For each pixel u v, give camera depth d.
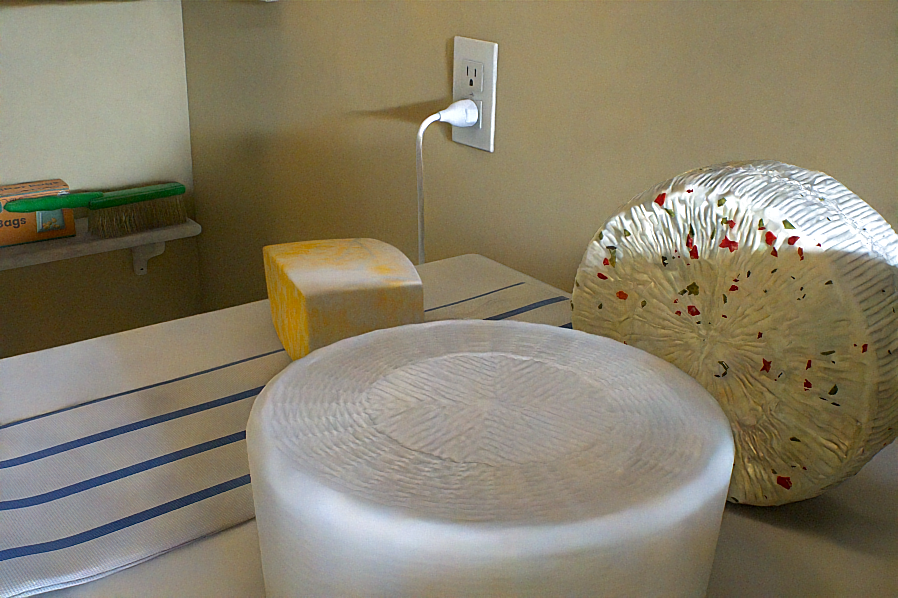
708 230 0.534
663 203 0.549
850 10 0.717
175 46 1.652
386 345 0.514
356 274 0.700
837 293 0.492
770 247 0.512
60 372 0.721
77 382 0.706
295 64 1.375
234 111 1.556
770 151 0.796
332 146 1.339
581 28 0.933
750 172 0.547
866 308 0.492
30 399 0.681
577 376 0.483
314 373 0.479
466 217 1.134
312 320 0.672
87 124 1.603
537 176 1.024
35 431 0.635
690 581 0.405
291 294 0.700
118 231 1.556
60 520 0.544
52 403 0.676
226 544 0.533
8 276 1.600
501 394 0.463
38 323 1.653
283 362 0.739
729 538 0.548
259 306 0.847
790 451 0.532
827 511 0.574
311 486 0.384
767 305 0.521
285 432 0.425
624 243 0.574
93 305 1.702
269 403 0.448
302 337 0.689
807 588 0.508
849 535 0.552
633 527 0.367
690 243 0.543
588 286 0.601
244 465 0.603
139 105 1.645
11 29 1.492
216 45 1.561
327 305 0.672
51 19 1.522
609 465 0.403
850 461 0.512
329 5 1.275
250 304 0.850
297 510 0.385
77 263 1.663
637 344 0.585
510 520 0.364
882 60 0.706
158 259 1.748
